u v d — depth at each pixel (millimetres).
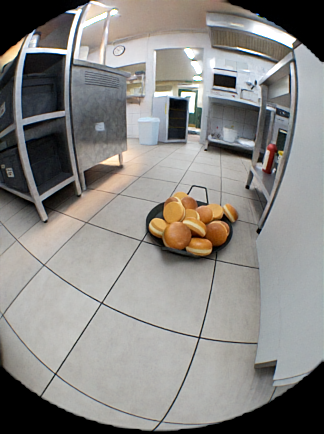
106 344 290
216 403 123
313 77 127
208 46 1470
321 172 215
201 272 510
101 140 976
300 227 295
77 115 696
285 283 290
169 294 441
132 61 2033
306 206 279
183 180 1154
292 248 312
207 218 667
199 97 5924
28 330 251
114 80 833
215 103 2146
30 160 623
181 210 644
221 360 247
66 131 667
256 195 1016
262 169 888
